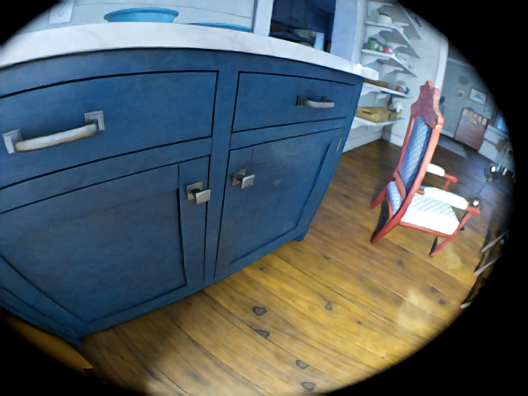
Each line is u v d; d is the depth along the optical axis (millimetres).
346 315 703
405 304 710
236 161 462
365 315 691
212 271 691
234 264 761
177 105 313
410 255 990
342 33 1336
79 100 224
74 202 293
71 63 189
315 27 3575
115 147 292
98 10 454
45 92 190
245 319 703
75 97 218
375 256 999
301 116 510
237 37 261
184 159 379
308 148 613
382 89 1512
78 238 335
